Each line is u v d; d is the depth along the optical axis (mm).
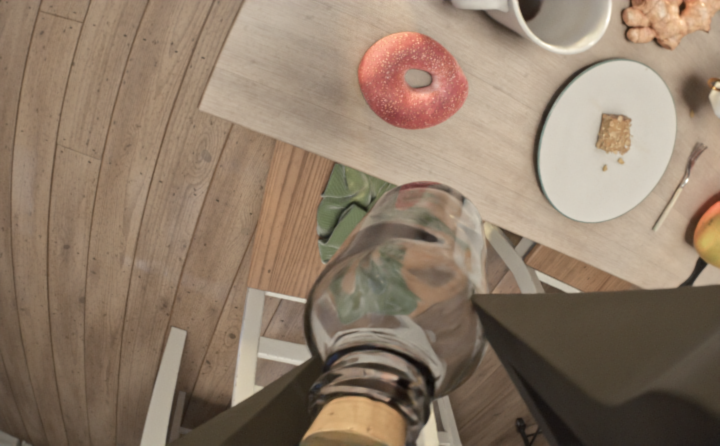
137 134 1096
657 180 427
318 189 738
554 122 381
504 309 59
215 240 1298
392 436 52
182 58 1009
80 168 1121
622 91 376
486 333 75
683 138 421
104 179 1151
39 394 1693
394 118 355
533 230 463
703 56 365
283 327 1515
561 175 418
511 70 366
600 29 257
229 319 1473
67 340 1482
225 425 55
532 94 380
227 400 1734
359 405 56
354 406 56
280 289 842
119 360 1565
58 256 1269
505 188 430
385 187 723
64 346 1501
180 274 1355
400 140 393
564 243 479
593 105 383
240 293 1416
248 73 347
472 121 389
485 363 1760
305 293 853
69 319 1422
